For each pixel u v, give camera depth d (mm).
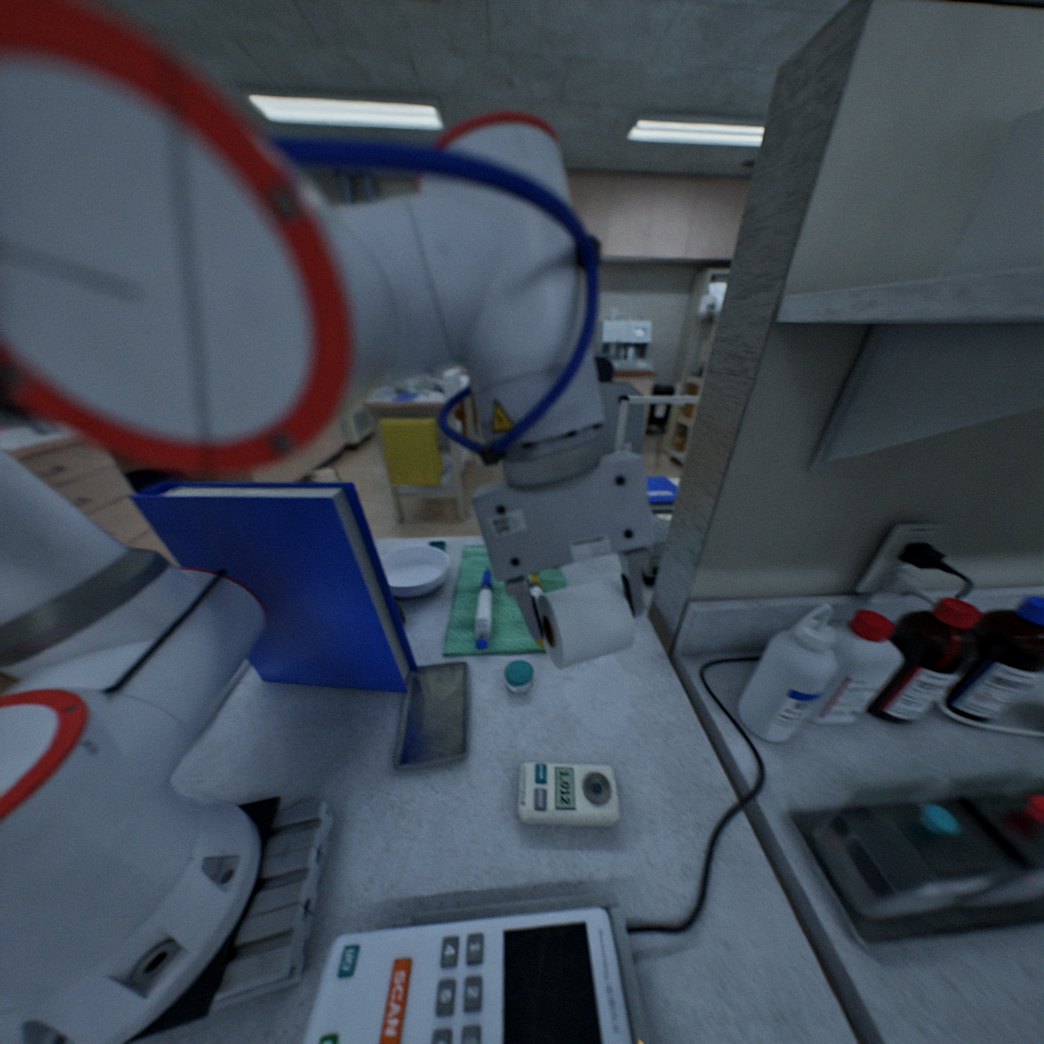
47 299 71
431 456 2259
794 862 357
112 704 239
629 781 420
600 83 2165
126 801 224
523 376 185
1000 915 324
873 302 258
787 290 345
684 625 562
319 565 390
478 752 447
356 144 104
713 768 433
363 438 4547
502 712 494
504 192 115
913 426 336
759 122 2509
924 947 309
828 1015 278
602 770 406
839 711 465
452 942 264
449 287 169
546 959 259
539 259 170
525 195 118
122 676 247
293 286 78
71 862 197
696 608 533
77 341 75
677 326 4457
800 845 369
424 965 256
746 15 1687
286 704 501
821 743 460
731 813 389
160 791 253
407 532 2482
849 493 473
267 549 386
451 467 2891
